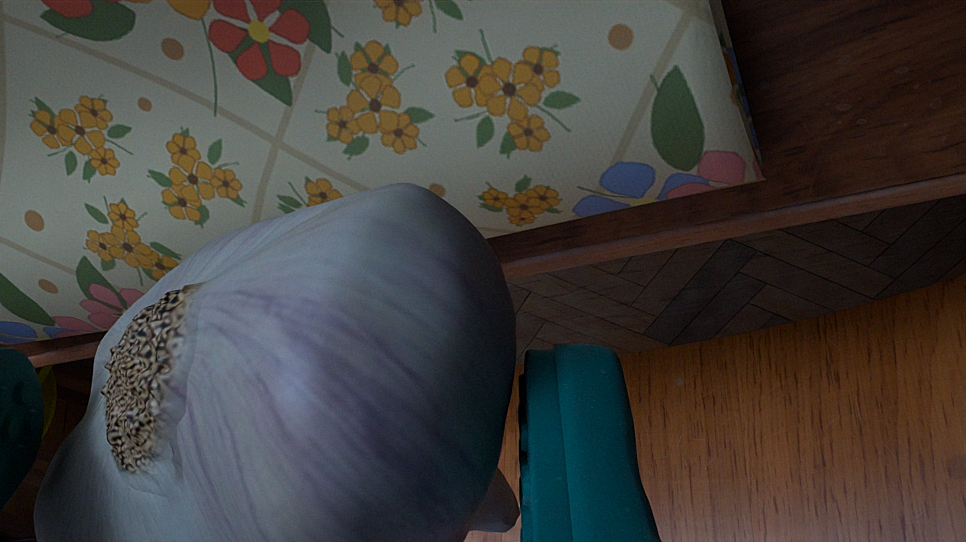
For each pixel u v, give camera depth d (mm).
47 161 351
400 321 86
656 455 443
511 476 465
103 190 349
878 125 299
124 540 99
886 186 317
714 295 1438
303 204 328
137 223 352
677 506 426
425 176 309
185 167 333
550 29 274
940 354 398
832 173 316
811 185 321
